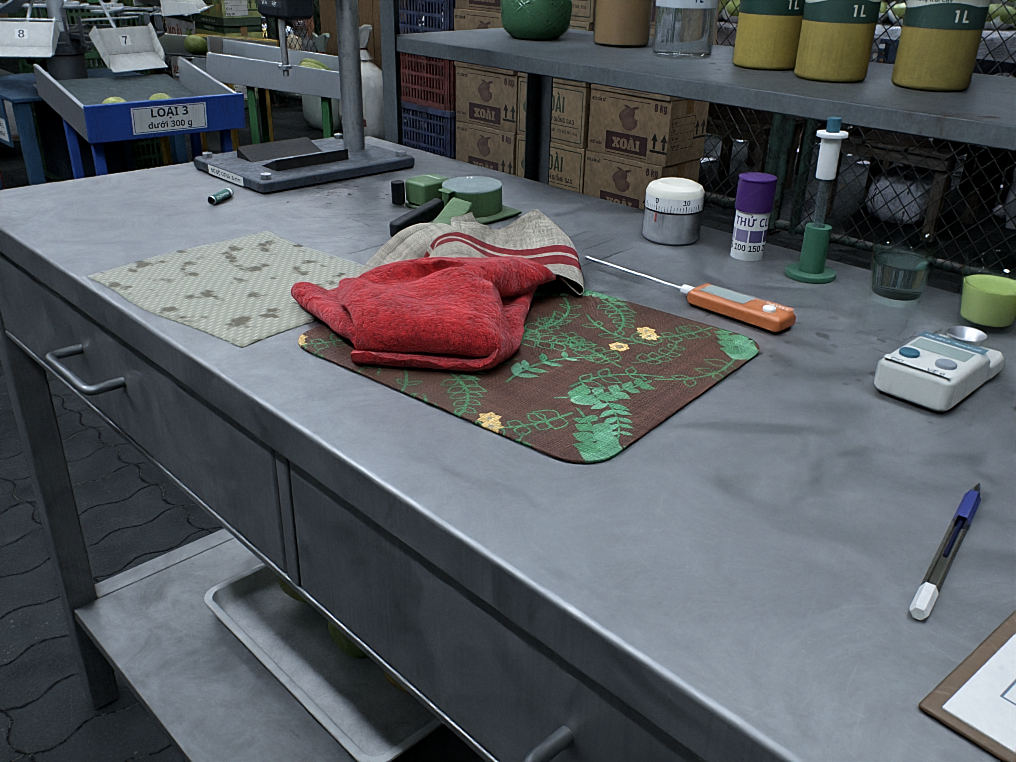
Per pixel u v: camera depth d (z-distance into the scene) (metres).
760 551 0.478
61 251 0.890
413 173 1.216
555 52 1.233
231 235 0.950
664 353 0.698
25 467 2.005
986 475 0.553
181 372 0.704
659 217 0.945
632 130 3.724
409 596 0.560
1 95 2.774
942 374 0.613
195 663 1.210
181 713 1.133
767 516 0.507
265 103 3.339
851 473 0.551
